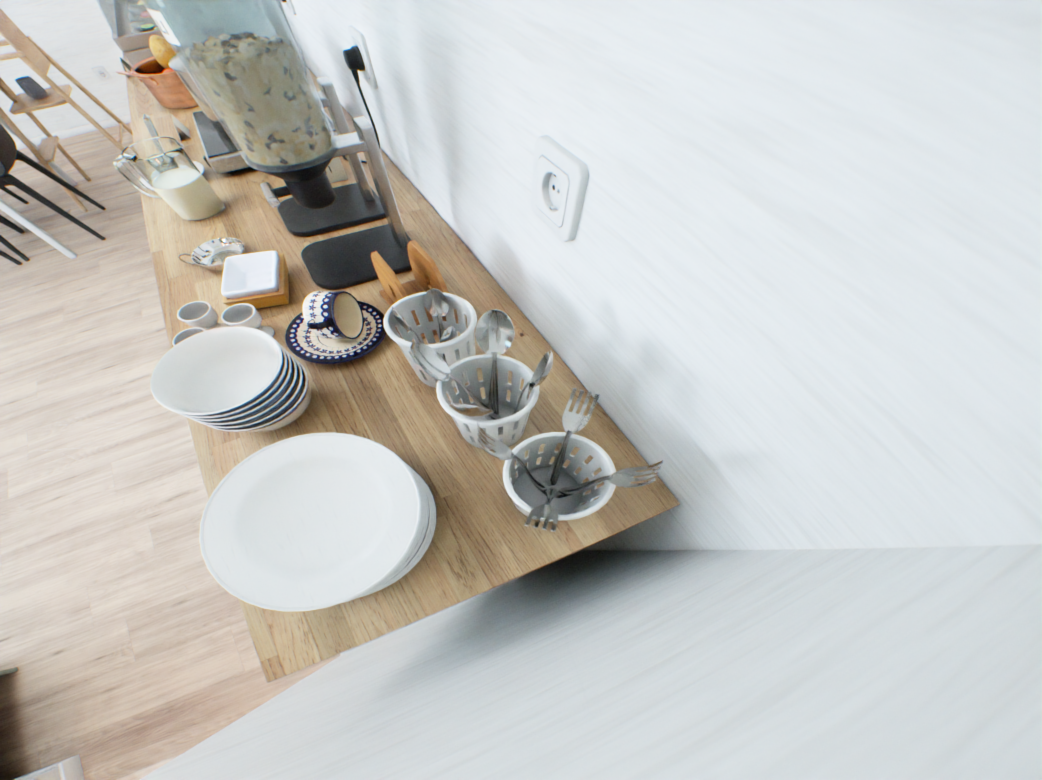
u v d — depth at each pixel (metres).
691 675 0.190
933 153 0.125
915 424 0.184
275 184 0.718
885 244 0.155
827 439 0.235
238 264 0.564
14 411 1.444
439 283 0.486
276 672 0.366
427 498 0.399
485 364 0.408
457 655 0.464
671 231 0.256
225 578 0.315
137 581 1.188
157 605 1.159
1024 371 0.136
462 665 0.406
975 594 0.147
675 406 0.366
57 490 1.308
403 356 0.538
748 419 0.289
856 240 0.164
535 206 0.373
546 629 0.413
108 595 1.164
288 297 0.575
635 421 0.454
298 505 0.358
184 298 0.578
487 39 0.299
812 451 0.250
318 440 0.374
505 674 0.317
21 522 1.252
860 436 0.214
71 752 0.971
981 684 0.104
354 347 0.532
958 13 0.100
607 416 0.506
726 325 0.259
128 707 1.032
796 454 0.264
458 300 0.429
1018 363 0.136
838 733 0.113
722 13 0.153
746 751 0.123
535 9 0.238
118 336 1.622
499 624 0.556
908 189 0.138
